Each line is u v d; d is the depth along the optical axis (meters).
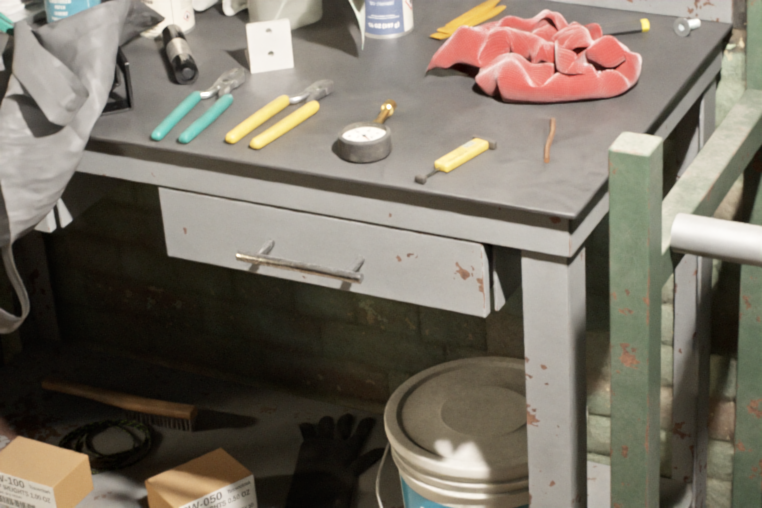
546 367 1.934
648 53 2.146
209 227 2.050
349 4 2.344
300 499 2.565
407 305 2.677
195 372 2.940
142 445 2.705
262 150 1.984
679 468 2.544
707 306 2.381
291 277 2.030
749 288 2.180
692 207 1.817
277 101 2.062
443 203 1.886
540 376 1.943
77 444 2.724
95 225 2.887
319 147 1.981
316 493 2.572
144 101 2.121
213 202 2.030
